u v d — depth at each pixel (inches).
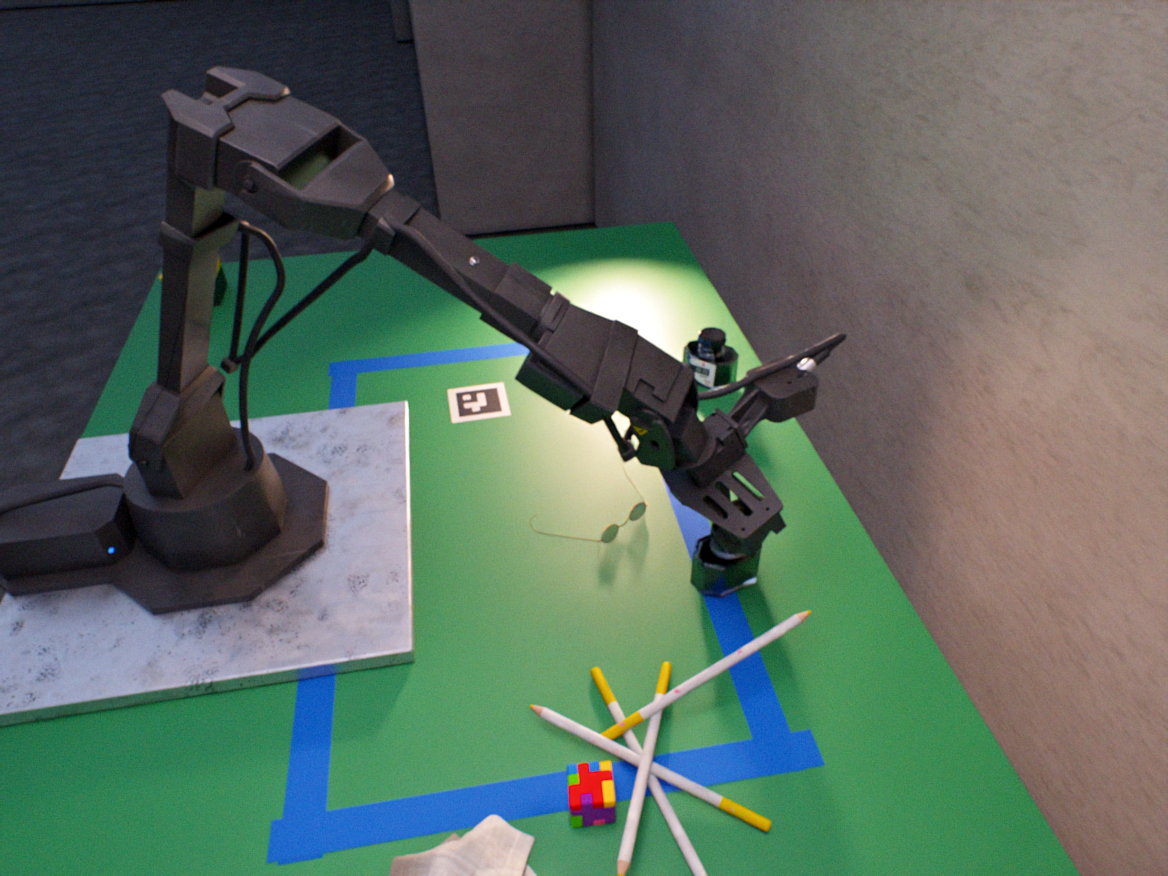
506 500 34.18
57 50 220.53
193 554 29.46
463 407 39.21
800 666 27.65
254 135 20.26
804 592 30.12
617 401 21.99
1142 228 29.00
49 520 29.56
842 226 50.48
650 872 22.57
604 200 119.91
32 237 130.44
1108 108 29.73
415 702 26.82
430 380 41.02
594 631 28.91
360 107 178.62
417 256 21.64
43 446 89.45
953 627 44.46
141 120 174.23
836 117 49.35
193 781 24.83
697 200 77.57
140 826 23.79
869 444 50.93
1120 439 31.29
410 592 29.52
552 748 25.48
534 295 22.43
